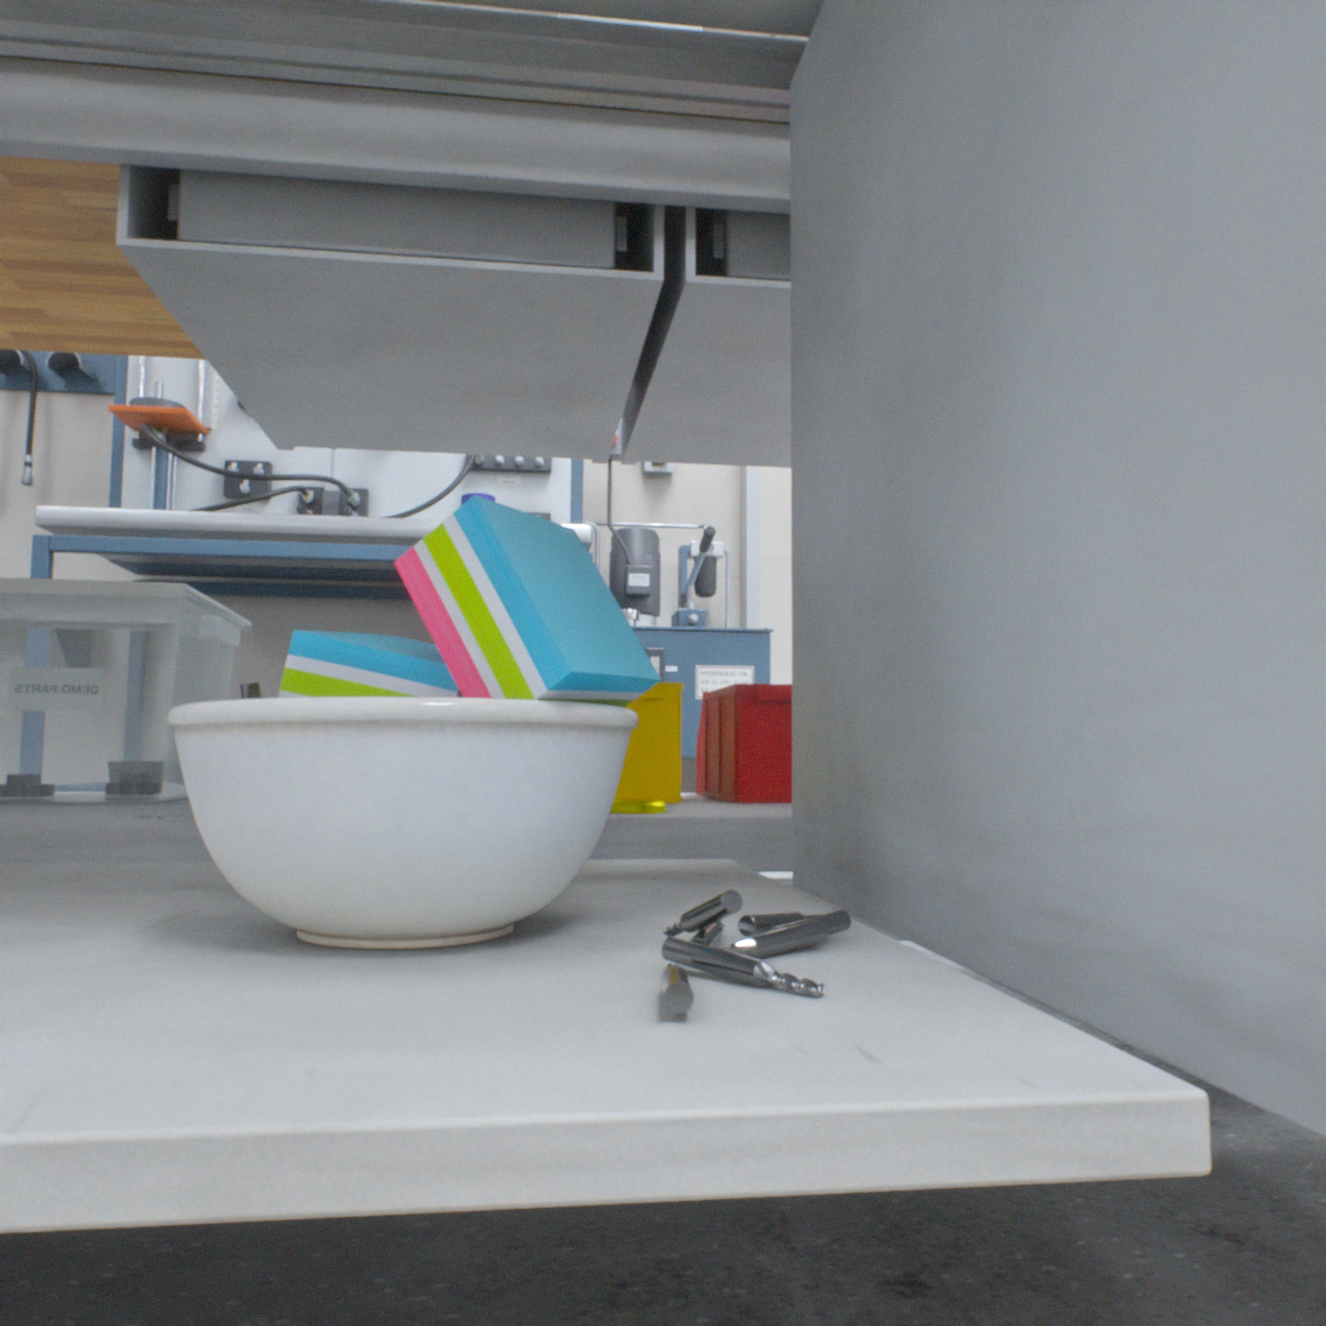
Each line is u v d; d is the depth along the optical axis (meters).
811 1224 0.630
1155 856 0.324
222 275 0.948
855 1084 0.236
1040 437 0.401
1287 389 0.272
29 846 0.811
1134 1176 0.229
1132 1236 0.617
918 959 0.382
